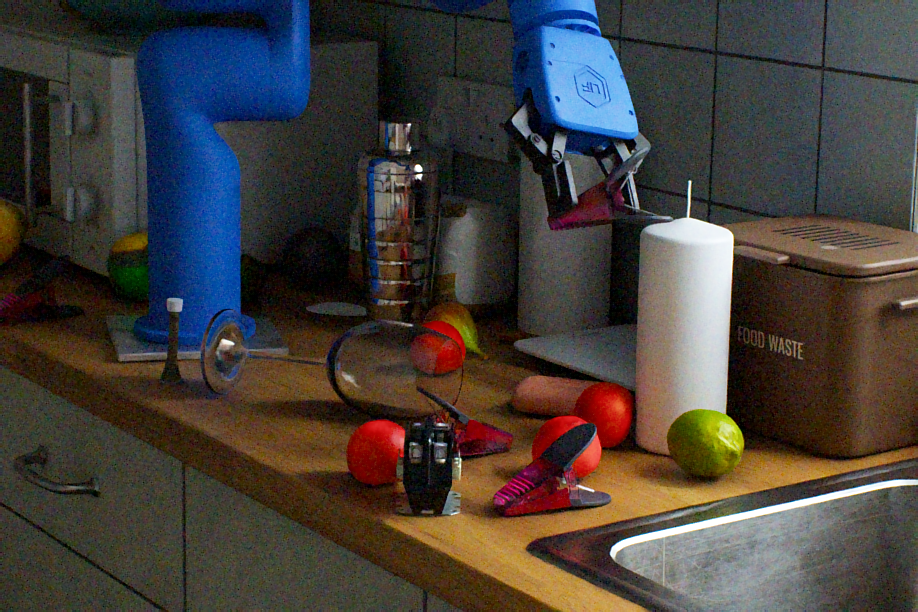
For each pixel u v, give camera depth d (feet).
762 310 6.249
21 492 7.664
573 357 7.019
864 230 6.442
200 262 7.199
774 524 5.700
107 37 8.511
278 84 7.110
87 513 7.216
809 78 6.846
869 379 6.096
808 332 6.113
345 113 8.520
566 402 6.481
